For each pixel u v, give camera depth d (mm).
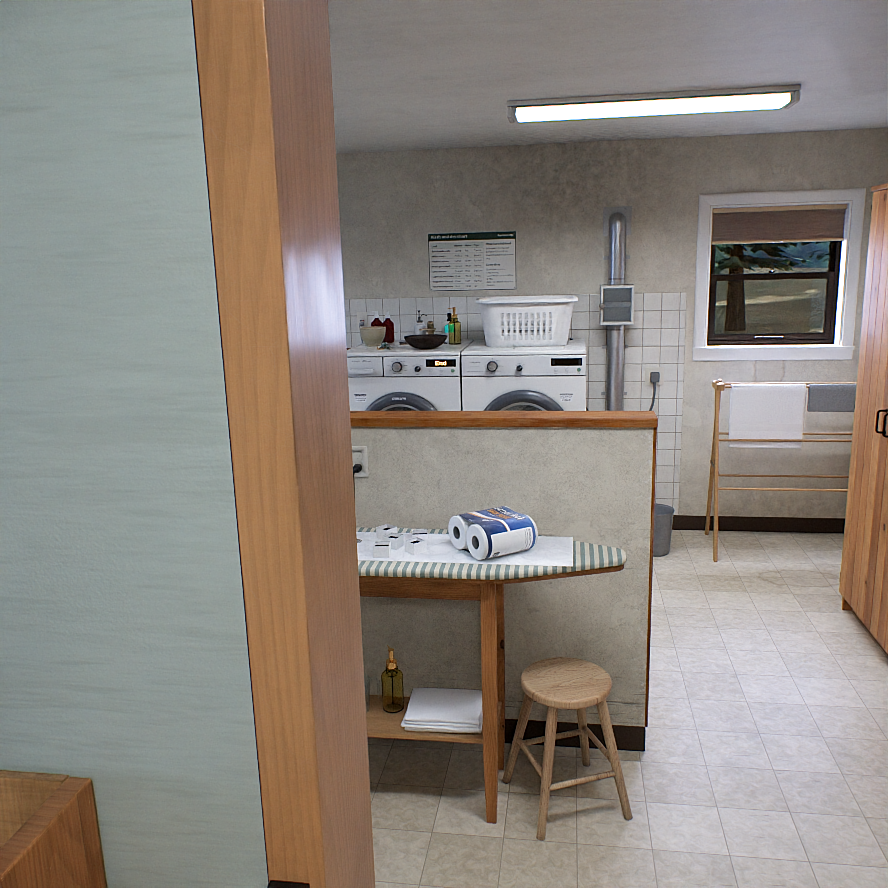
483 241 5211
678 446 5322
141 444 558
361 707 721
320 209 593
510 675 3055
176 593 580
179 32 494
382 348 4802
